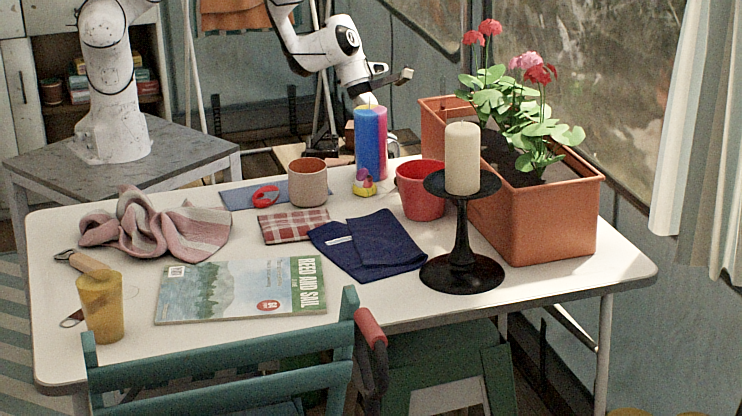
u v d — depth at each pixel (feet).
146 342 6.055
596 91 20.914
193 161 8.976
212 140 9.379
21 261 9.447
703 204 6.250
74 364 5.877
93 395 5.440
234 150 9.249
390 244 6.957
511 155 7.132
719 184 6.032
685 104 6.374
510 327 10.156
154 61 13.470
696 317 7.070
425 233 7.151
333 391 6.154
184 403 5.656
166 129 9.641
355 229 7.166
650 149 18.723
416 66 11.679
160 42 12.739
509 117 7.747
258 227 7.297
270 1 9.106
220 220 7.144
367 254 6.856
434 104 7.932
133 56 12.987
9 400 9.762
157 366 5.341
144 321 6.256
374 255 6.839
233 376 7.606
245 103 14.899
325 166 7.561
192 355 5.360
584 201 6.644
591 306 8.478
